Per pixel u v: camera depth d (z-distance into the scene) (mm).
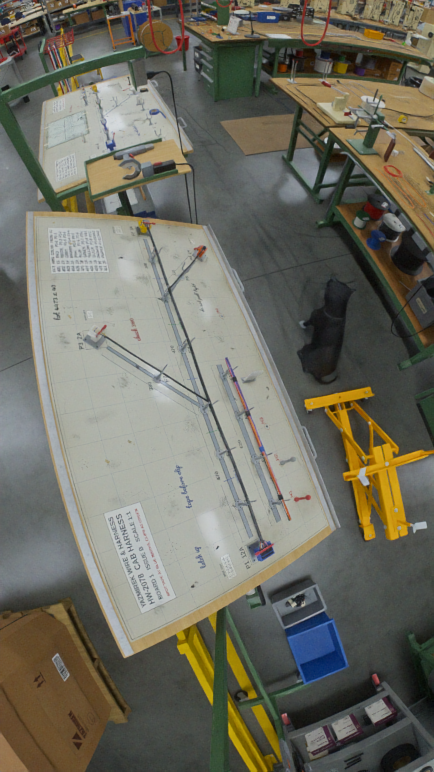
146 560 741
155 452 886
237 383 1078
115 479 794
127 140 1406
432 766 629
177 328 1116
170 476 879
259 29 2395
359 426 1951
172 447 920
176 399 995
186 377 1049
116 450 829
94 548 689
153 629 661
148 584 713
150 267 1173
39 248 945
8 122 711
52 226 1009
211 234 1467
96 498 747
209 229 1473
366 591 1653
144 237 1229
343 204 2167
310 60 2930
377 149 1566
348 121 1613
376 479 1436
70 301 934
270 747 1303
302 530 1027
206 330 1183
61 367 838
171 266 1234
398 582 1661
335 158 2642
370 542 1744
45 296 893
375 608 1616
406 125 1714
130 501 790
